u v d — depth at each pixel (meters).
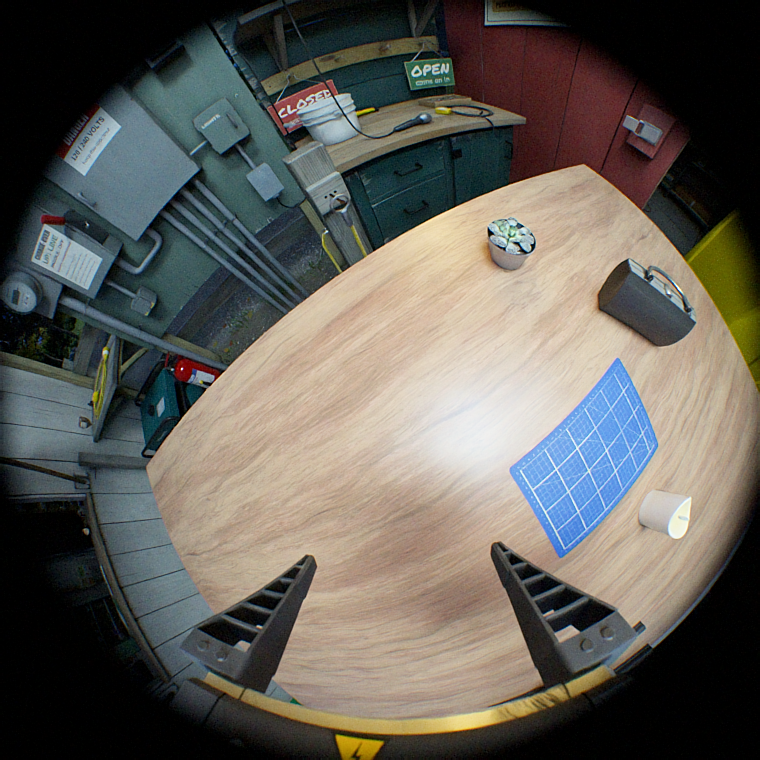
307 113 0.438
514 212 0.409
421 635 0.265
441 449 0.350
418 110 0.594
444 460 0.345
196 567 0.396
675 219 0.854
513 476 0.312
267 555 0.367
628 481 0.242
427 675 0.217
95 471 0.623
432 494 0.337
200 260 0.872
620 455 0.262
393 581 0.312
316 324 0.446
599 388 0.300
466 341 0.376
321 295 0.459
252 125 0.462
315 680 0.244
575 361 0.324
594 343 0.319
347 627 0.296
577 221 0.368
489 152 0.692
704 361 0.199
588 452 0.285
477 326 0.377
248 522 0.392
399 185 0.757
